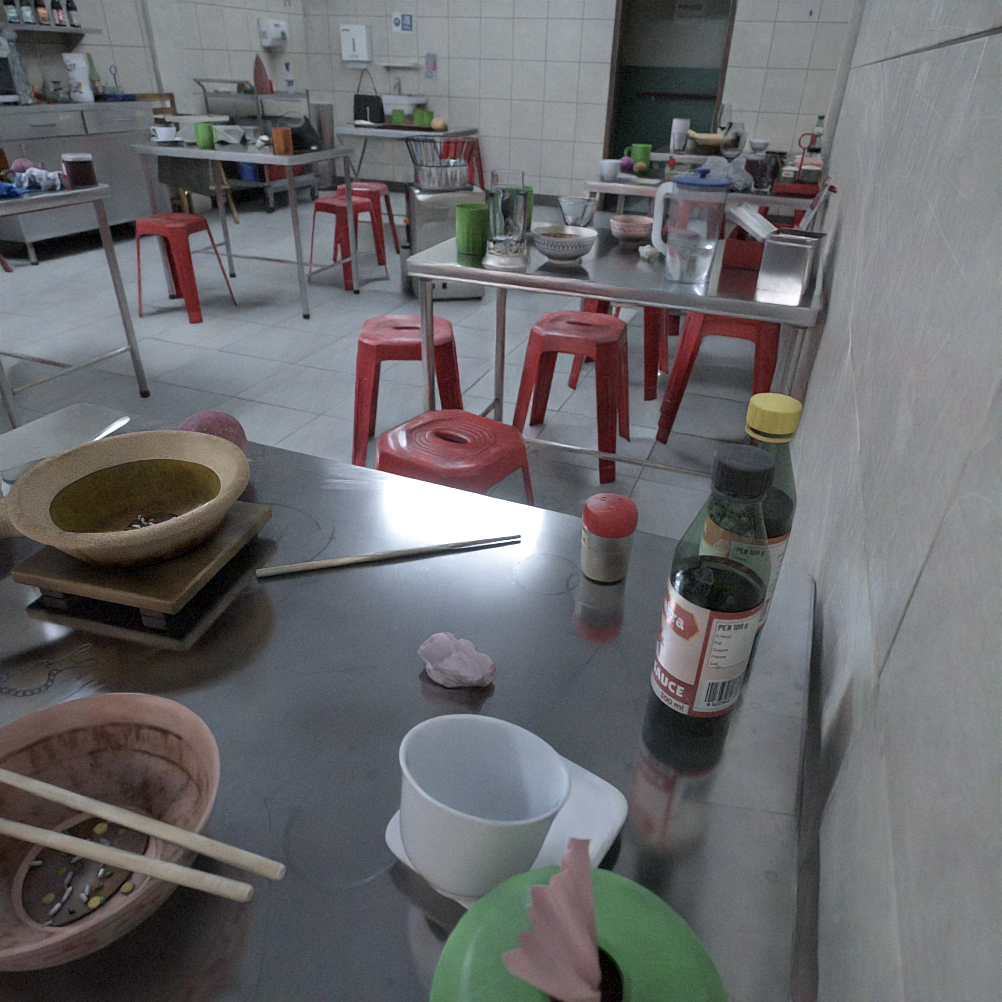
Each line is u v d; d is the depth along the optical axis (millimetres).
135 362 2722
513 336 3550
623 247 1826
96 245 4949
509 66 6368
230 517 662
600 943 272
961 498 314
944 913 235
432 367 1807
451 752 411
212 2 5788
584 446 2546
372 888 397
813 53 5564
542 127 6512
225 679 527
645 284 1520
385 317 2268
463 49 6436
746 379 3144
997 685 233
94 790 426
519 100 6472
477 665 522
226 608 594
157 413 2678
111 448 660
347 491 760
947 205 485
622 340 2258
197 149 3411
